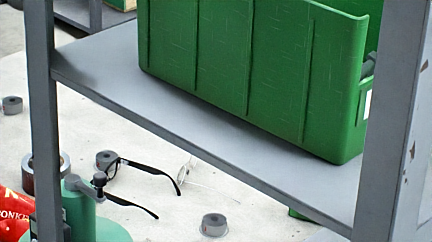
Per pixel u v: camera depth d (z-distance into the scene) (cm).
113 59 86.8
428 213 67.5
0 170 202.2
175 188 197.0
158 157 209.7
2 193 182.1
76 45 89.1
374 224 63.6
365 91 70.1
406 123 58.9
